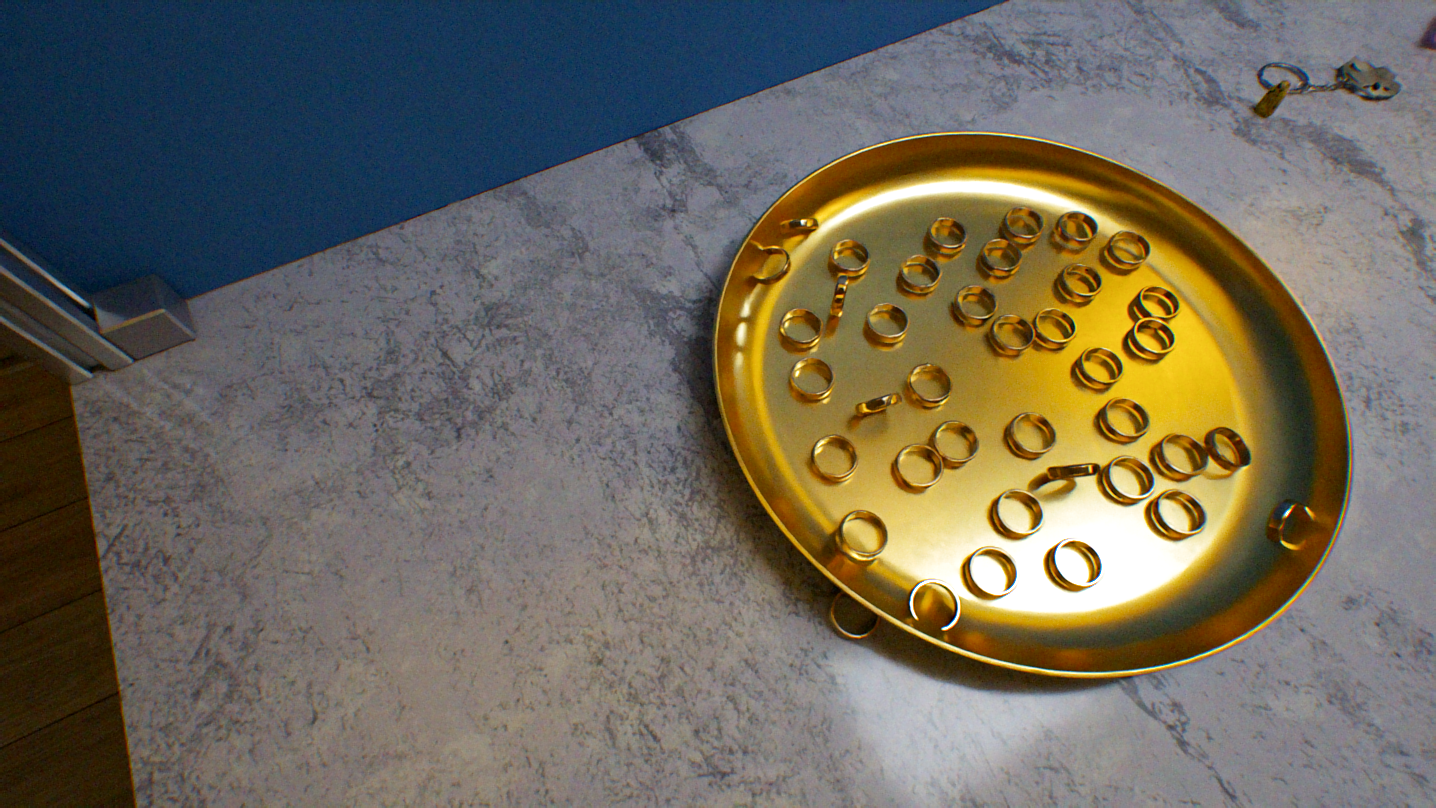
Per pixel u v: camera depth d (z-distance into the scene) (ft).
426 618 1.078
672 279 1.375
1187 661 0.972
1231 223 1.468
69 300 1.185
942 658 1.068
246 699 1.022
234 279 1.343
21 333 1.126
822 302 1.342
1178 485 1.188
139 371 1.259
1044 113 1.605
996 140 1.434
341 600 1.087
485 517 1.152
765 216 1.316
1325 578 1.135
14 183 1.052
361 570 1.109
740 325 1.282
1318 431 1.179
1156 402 1.259
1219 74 1.674
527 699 1.029
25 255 1.105
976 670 1.061
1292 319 1.257
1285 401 1.235
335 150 1.240
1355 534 1.170
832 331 1.313
